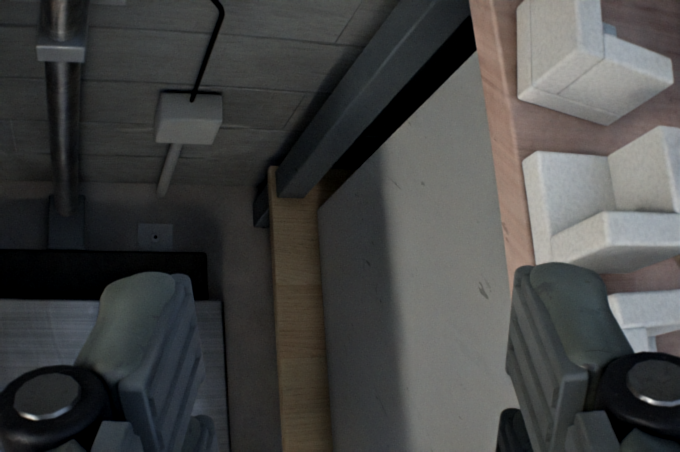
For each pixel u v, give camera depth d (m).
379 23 0.845
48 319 1.111
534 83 0.475
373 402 0.953
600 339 0.096
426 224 0.820
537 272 0.111
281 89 1.003
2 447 1.036
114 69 0.894
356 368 1.014
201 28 0.823
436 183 0.799
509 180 0.491
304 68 0.939
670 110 0.544
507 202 0.493
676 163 0.430
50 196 1.182
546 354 0.098
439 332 0.785
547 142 0.495
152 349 0.098
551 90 0.478
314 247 1.178
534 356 0.102
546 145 0.494
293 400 1.103
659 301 0.398
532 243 0.470
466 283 0.733
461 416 0.733
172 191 1.315
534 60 0.479
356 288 1.020
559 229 0.455
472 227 0.724
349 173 1.231
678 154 0.432
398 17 0.739
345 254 1.064
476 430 0.703
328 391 1.124
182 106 0.956
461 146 0.747
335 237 1.106
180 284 0.113
